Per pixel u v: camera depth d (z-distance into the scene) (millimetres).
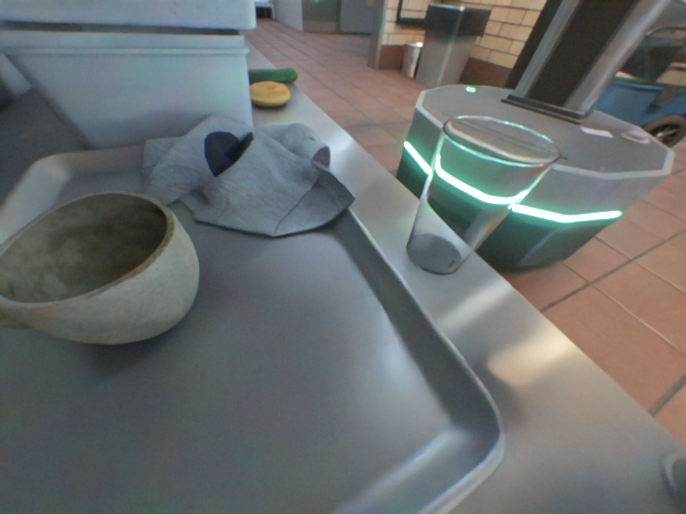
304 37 2856
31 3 310
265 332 188
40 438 138
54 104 335
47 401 149
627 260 627
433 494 120
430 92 619
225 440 143
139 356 170
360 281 227
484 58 1639
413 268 272
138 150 326
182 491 128
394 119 1209
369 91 1514
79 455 134
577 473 161
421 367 178
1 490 123
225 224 261
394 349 186
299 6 3044
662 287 571
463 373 158
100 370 163
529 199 425
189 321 190
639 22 420
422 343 182
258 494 129
